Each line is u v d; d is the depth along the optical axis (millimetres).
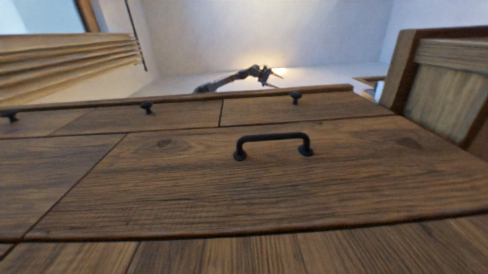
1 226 155
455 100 243
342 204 157
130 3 1898
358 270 112
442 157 198
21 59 822
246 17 2219
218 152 240
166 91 1818
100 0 1464
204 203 169
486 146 259
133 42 1646
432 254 116
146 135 294
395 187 168
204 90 855
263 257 124
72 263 127
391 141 234
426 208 146
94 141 286
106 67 1282
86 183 201
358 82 1669
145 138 285
